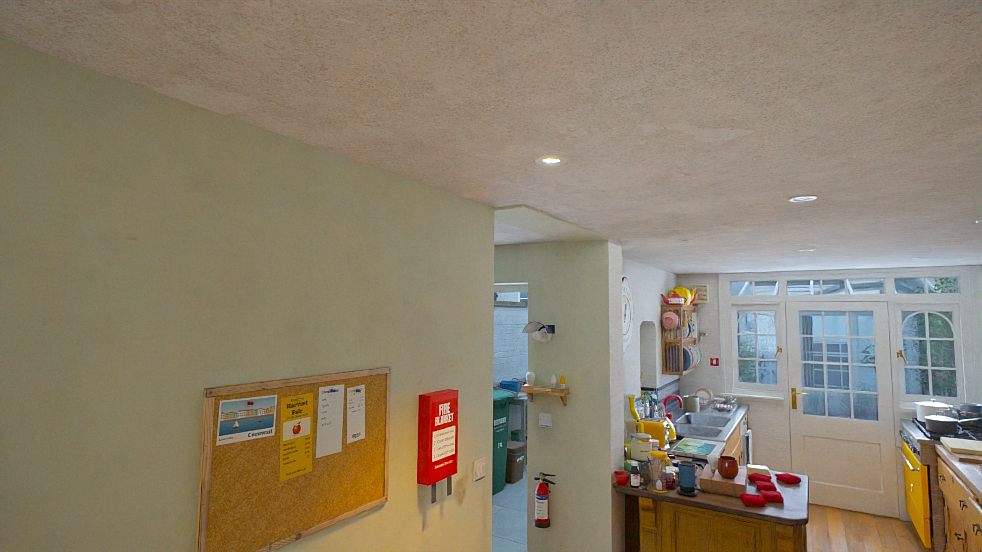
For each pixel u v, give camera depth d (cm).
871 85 103.7
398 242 172.8
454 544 193.2
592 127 128.3
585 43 88.6
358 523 153.4
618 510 307.2
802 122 123.8
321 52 92.5
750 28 83.5
